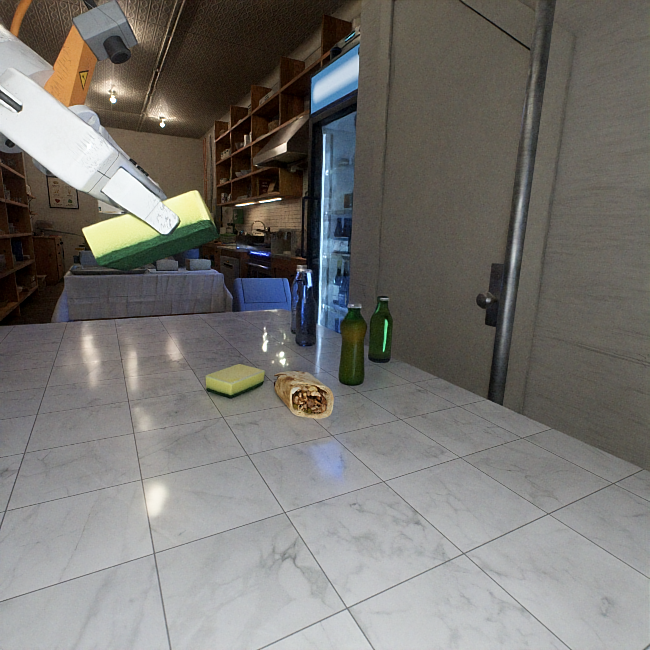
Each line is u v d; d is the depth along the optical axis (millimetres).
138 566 364
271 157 4356
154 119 8293
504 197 1225
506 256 833
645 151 903
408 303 1658
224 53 5089
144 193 291
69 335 1119
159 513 433
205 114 7809
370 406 721
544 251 1123
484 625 319
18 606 322
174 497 459
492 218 1268
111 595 335
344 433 620
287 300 2589
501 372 873
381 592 346
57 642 295
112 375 829
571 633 315
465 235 1369
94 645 294
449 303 1456
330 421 658
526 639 309
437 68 1425
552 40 1051
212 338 1138
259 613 323
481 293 1252
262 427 630
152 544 390
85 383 782
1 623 308
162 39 4768
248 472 512
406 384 834
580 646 305
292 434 612
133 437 587
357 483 496
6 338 1069
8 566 359
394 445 590
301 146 4048
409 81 1557
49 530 403
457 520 437
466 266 1375
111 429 608
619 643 309
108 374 834
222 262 5577
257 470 516
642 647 306
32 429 600
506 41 1181
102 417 646
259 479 498
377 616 324
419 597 342
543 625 321
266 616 321
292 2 3911
